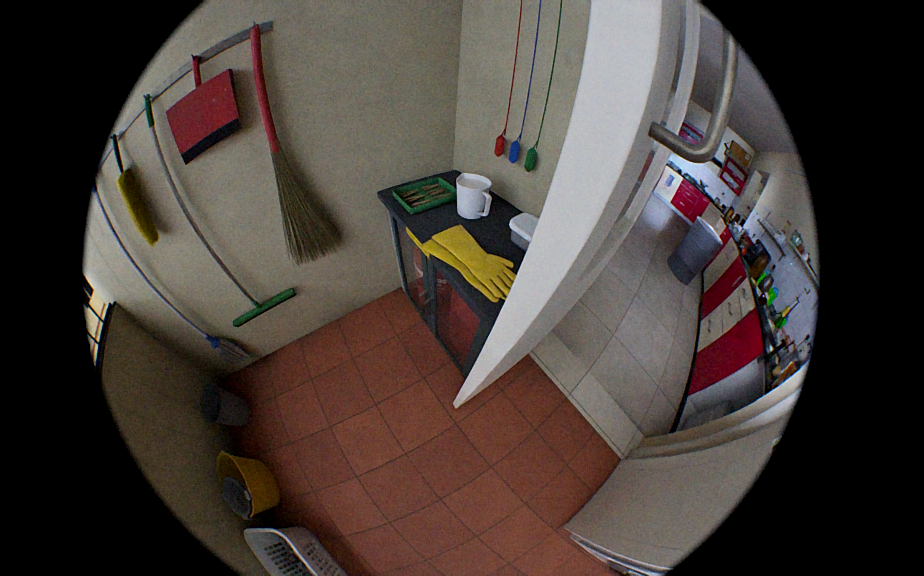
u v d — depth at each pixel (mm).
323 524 421
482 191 627
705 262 1254
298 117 462
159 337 336
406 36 432
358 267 1090
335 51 363
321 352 1086
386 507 577
